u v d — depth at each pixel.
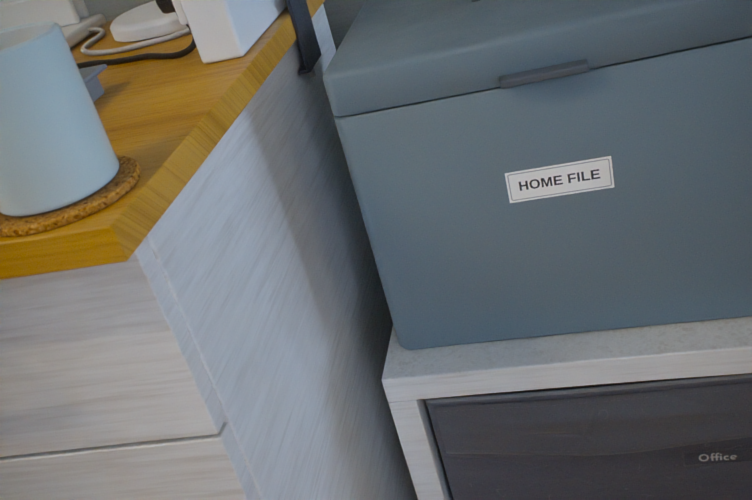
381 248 0.771
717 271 0.732
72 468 0.632
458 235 0.751
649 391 0.761
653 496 0.827
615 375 0.759
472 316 0.797
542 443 0.801
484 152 0.704
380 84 0.686
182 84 0.708
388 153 0.718
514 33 0.653
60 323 0.556
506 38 0.653
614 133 0.679
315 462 0.767
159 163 0.544
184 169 0.568
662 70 0.647
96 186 0.503
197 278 0.586
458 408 0.806
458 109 0.687
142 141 0.595
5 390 0.597
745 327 0.744
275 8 0.838
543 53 0.653
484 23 0.699
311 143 0.885
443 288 0.785
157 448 0.607
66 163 0.486
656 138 0.676
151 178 0.524
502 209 0.731
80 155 0.492
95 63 0.849
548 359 0.770
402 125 0.702
